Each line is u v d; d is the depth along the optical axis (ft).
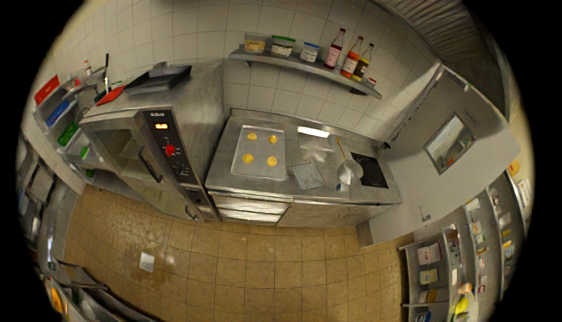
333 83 2.949
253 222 4.507
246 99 3.432
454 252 2.421
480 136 0.922
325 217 4.046
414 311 2.661
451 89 1.489
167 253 3.793
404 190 3.600
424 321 1.786
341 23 1.681
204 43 2.088
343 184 3.157
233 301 3.455
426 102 2.527
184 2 1.101
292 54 2.391
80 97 1.635
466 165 1.446
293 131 3.869
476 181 1.125
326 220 4.315
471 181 1.281
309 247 5.007
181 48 2.056
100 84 1.837
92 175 3.523
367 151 4.168
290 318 3.357
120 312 1.348
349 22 1.616
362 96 3.114
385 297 3.863
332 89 3.090
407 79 2.323
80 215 2.713
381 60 2.163
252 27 1.918
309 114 3.784
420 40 1.231
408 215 3.287
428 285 3.419
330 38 2.029
